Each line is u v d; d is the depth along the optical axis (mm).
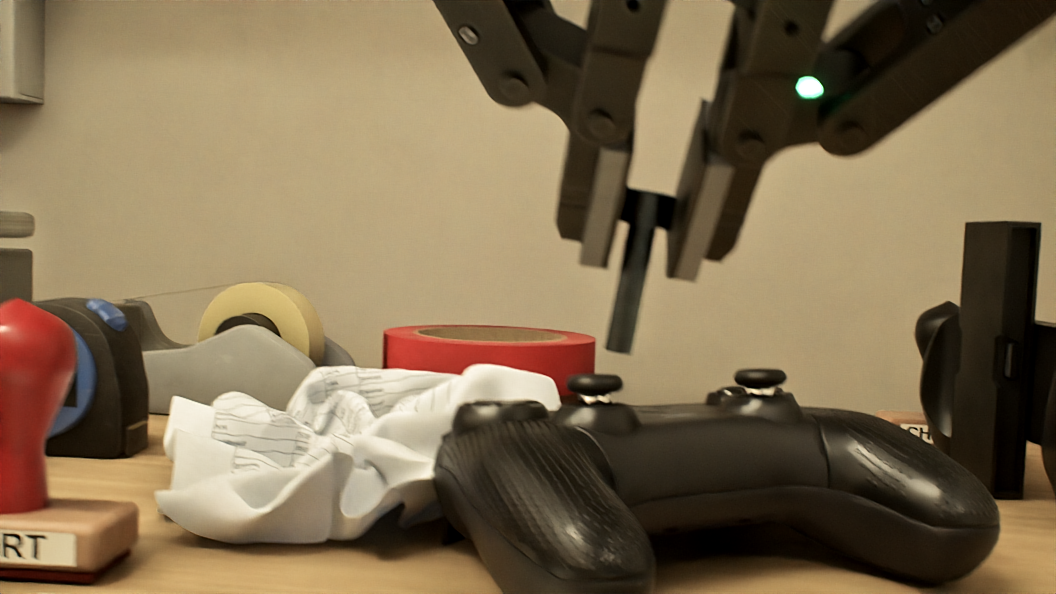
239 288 565
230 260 692
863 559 329
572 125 210
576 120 209
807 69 189
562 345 516
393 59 670
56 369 297
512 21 193
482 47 198
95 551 292
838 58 211
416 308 677
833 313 643
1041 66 619
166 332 701
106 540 297
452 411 375
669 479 304
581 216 234
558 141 659
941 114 628
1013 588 324
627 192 238
